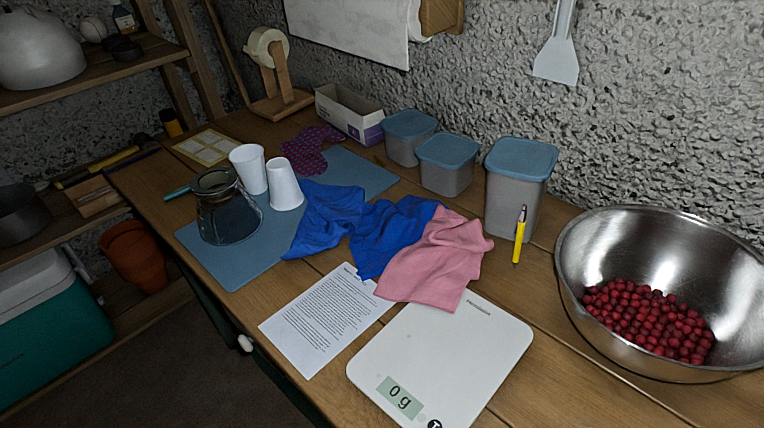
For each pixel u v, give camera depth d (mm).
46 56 1012
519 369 565
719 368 425
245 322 651
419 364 561
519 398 536
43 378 1297
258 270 727
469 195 853
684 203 667
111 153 1486
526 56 731
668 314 587
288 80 1141
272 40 1075
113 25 1362
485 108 850
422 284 665
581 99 701
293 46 1230
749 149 570
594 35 638
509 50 749
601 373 554
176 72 1474
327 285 697
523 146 708
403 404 521
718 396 522
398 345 584
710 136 595
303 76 1278
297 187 846
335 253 752
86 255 1603
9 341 1177
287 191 827
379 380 547
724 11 522
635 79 627
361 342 612
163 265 1531
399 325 609
